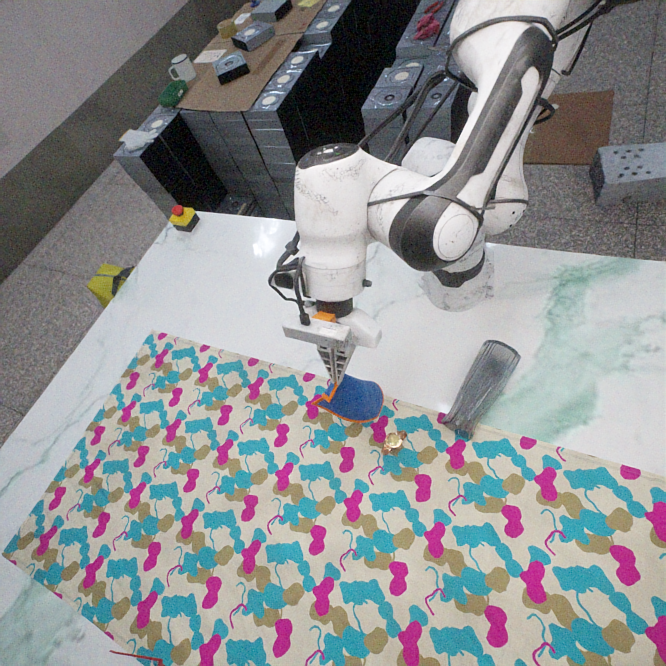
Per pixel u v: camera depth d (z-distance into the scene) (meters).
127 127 3.794
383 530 0.738
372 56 2.231
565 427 0.750
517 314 0.896
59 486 0.969
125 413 1.033
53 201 3.338
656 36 2.637
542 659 0.597
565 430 0.747
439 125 1.475
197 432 0.949
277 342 1.028
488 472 0.743
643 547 0.633
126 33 3.619
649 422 0.720
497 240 2.116
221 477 0.874
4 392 2.478
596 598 0.616
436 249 0.405
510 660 0.605
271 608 0.719
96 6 3.360
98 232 3.159
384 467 0.797
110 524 0.883
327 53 1.787
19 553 0.905
